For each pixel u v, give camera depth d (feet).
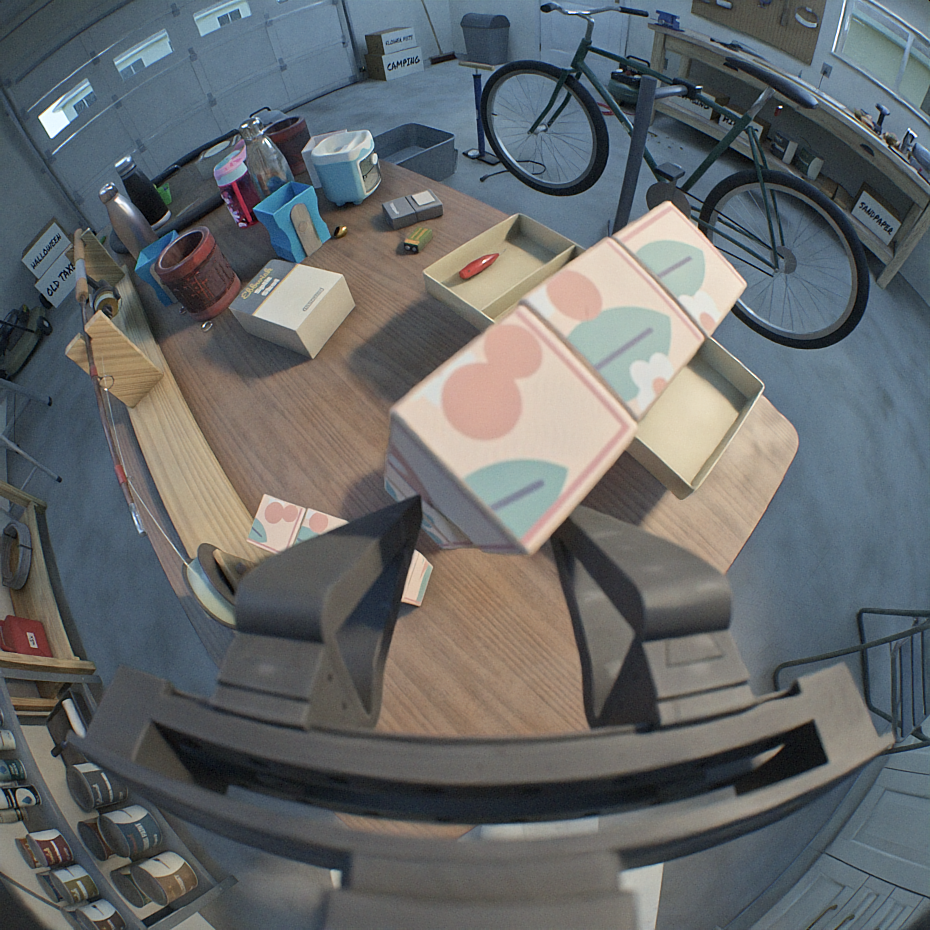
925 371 4.220
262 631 0.233
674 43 4.469
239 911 2.367
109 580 3.991
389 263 2.010
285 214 1.788
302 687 0.205
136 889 1.641
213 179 2.773
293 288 1.716
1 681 1.860
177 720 0.176
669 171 3.121
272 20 5.476
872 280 5.022
